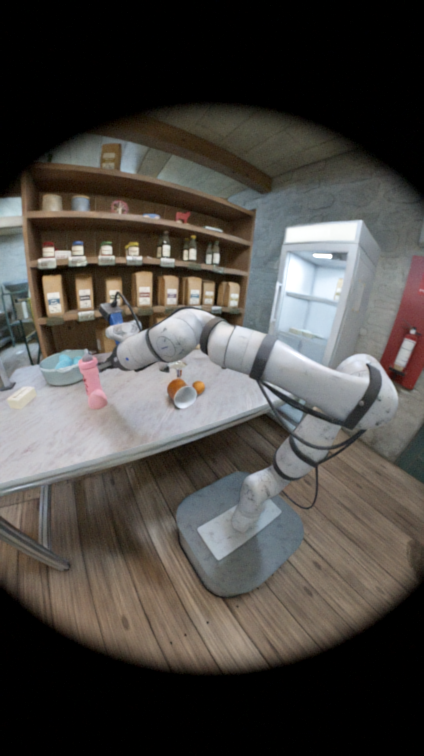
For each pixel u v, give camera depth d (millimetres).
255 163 1324
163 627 448
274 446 1491
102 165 597
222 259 1541
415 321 963
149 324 1410
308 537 822
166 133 883
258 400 704
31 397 554
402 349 1031
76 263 778
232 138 1000
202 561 524
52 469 343
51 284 771
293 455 351
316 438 325
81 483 998
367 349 1371
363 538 766
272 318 1447
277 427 1709
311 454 329
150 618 472
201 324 308
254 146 1070
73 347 1229
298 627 444
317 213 1331
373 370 201
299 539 595
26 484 329
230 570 499
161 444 511
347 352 1339
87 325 1221
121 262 912
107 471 1122
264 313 2303
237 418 648
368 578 571
